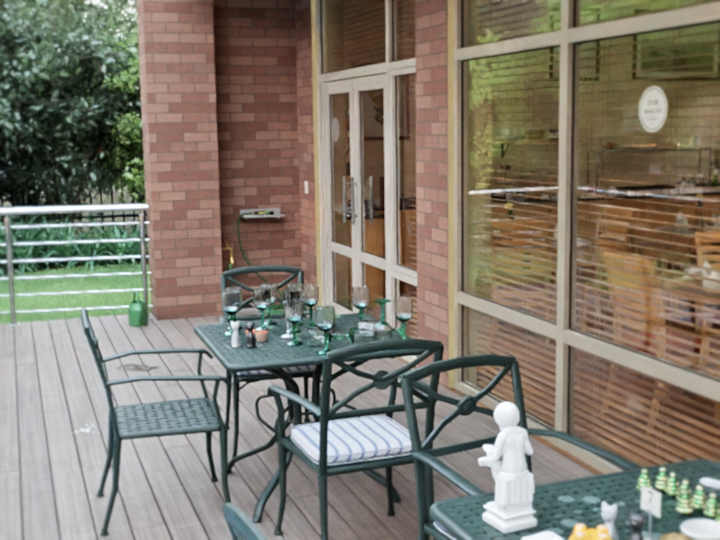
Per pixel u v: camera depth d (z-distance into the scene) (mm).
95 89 14049
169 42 8450
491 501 2519
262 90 9036
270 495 4295
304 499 4479
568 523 2366
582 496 2542
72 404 6098
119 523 4242
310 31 8630
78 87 14227
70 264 12868
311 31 8605
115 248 12688
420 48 6396
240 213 9115
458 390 6267
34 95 13430
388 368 6866
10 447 5287
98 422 5723
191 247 8746
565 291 4991
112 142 13925
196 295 8818
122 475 4830
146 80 8428
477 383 6315
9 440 5407
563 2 4820
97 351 4186
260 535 1865
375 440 3808
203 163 8683
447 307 6252
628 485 2611
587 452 4901
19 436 5486
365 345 3502
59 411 5951
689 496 2457
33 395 6320
